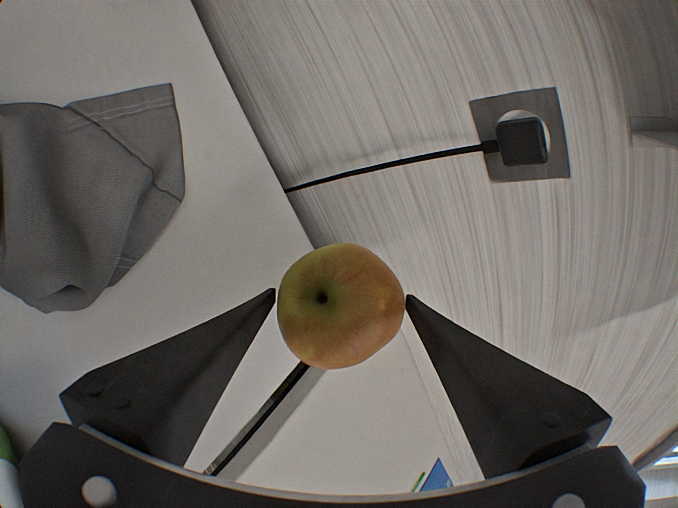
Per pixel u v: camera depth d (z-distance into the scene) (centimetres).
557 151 17.0
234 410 22.3
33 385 9.2
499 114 18.4
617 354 21.6
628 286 17.7
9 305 8.6
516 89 16.3
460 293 32.7
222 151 21.9
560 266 22.4
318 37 22.2
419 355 46.6
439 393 51.6
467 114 20.1
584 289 21.6
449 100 20.2
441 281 33.4
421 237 31.2
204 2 24.4
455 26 15.6
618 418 25.2
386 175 28.9
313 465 29.3
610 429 27.3
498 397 5.2
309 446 29.0
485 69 16.7
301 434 28.2
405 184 28.2
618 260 17.5
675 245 12.1
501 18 13.1
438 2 14.8
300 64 25.4
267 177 25.6
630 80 9.3
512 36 13.6
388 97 23.1
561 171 17.7
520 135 16.6
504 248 25.6
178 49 17.3
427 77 19.9
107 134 13.8
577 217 18.8
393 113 23.9
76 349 12.7
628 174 13.5
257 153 24.6
